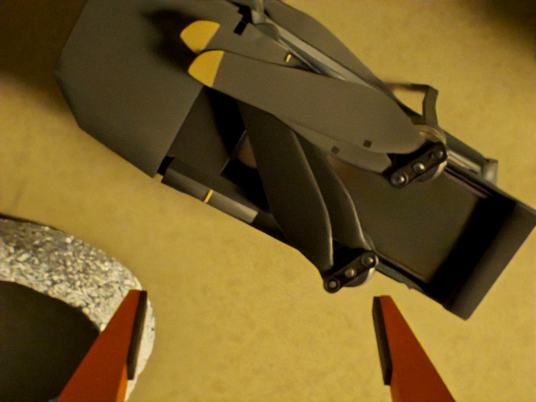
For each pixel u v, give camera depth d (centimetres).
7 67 40.7
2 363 45.2
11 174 42.2
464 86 38.7
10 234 40.9
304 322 42.7
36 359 44.9
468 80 38.6
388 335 24.1
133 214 42.1
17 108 41.2
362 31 38.5
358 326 42.4
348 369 43.1
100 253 42.0
